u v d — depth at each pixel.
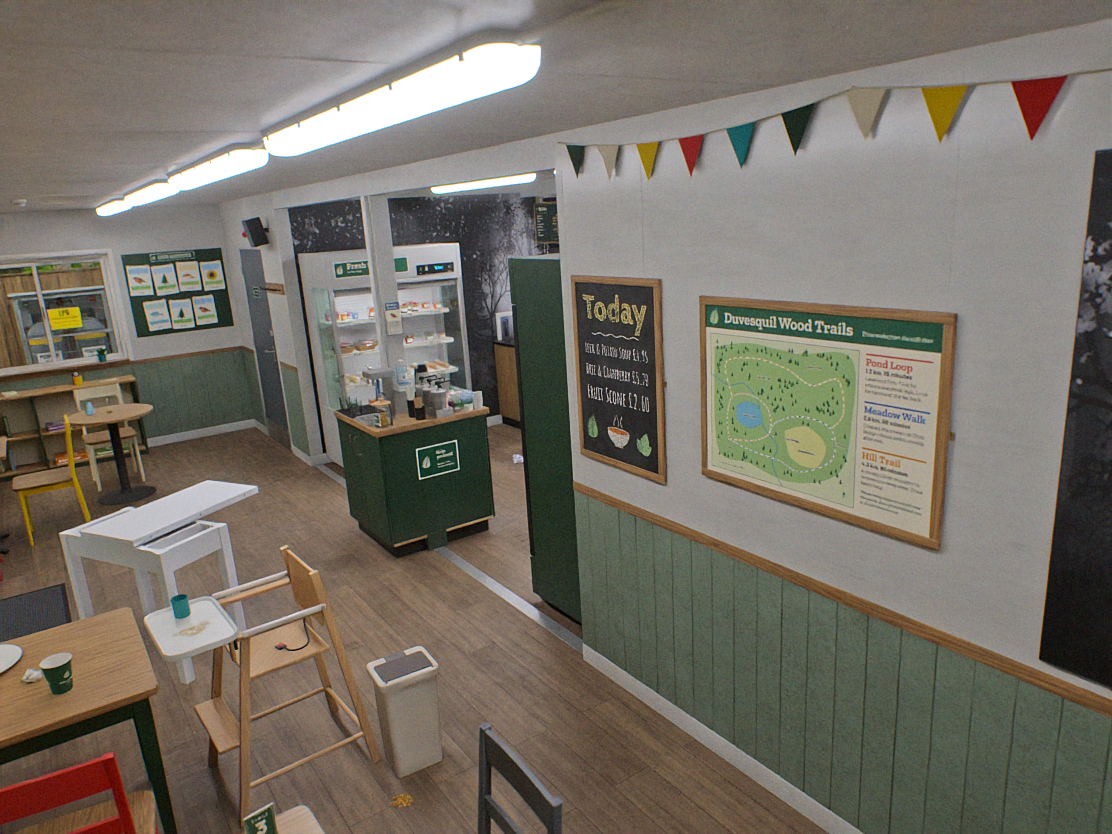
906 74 1.993
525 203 8.155
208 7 1.151
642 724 3.384
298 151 2.521
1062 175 1.748
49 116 2.032
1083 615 1.886
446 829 2.866
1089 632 1.882
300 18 1.243
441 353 7.676
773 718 2.861
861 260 2.204
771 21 1.465
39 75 1.535
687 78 2.065
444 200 7.632
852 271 2.234
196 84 1.730
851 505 2.379
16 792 1.933
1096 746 1.929
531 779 1.852
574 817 2.886
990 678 2.126
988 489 2.032
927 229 2.029
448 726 3.450
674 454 3.033
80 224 7.670
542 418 4.061
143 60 1.465
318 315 6.868
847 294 2.262
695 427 2.904
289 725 3.524
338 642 3.091
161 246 8.108
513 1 1.222
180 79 1.664
